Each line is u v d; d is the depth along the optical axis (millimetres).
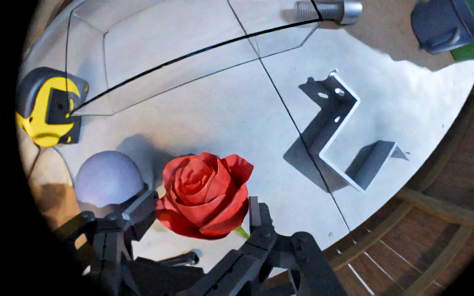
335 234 147
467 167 814
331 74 141
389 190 162
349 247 949
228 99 143
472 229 402
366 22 175
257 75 148
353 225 151
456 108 200
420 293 317
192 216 84
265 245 63
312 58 158
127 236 59
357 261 795
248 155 141
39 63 100
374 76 169
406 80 178
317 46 161
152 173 126
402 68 179
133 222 67
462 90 210
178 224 95
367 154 160
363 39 172
